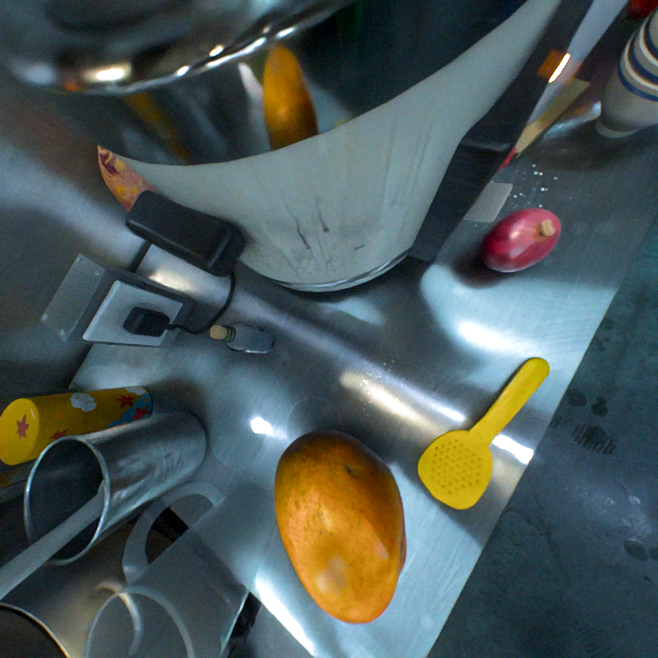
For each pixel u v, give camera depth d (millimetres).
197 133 71
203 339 314
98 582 288
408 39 56
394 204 121
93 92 65
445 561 208
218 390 295
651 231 847
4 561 420
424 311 248
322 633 222
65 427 221
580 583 741
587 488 774
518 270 213
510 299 230
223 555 258
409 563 214
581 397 818
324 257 154
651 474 742
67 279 222
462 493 207
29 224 255
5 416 216
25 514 187
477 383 225
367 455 179
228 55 53
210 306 320
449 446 217
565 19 98
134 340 262
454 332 237
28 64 71
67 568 303
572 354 209
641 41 176
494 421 207
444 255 253
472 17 58
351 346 262
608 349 822
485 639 776
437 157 104
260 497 259
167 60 55
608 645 704
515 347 222
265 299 300
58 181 259
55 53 64
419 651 202
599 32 179
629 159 224
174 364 319
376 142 82
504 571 792
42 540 175
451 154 109
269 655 388
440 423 227
